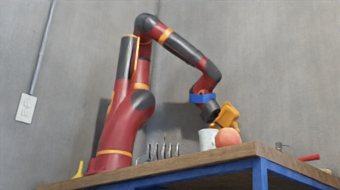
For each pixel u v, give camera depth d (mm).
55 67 2154
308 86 2004
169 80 2549
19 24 2078
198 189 1734
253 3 2425
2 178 1808
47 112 2047
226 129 1475
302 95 2003
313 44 2085
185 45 2154
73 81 2210
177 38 2161
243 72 2257
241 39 2362
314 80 2000
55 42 2199
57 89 2125
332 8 2111
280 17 2272
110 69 2421
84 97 2231
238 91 2224
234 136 1458
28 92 2006
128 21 2649
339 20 2059
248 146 1359
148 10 2824
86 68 2297
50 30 2199
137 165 1595
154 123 2470
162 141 2377
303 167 1535
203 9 2643
